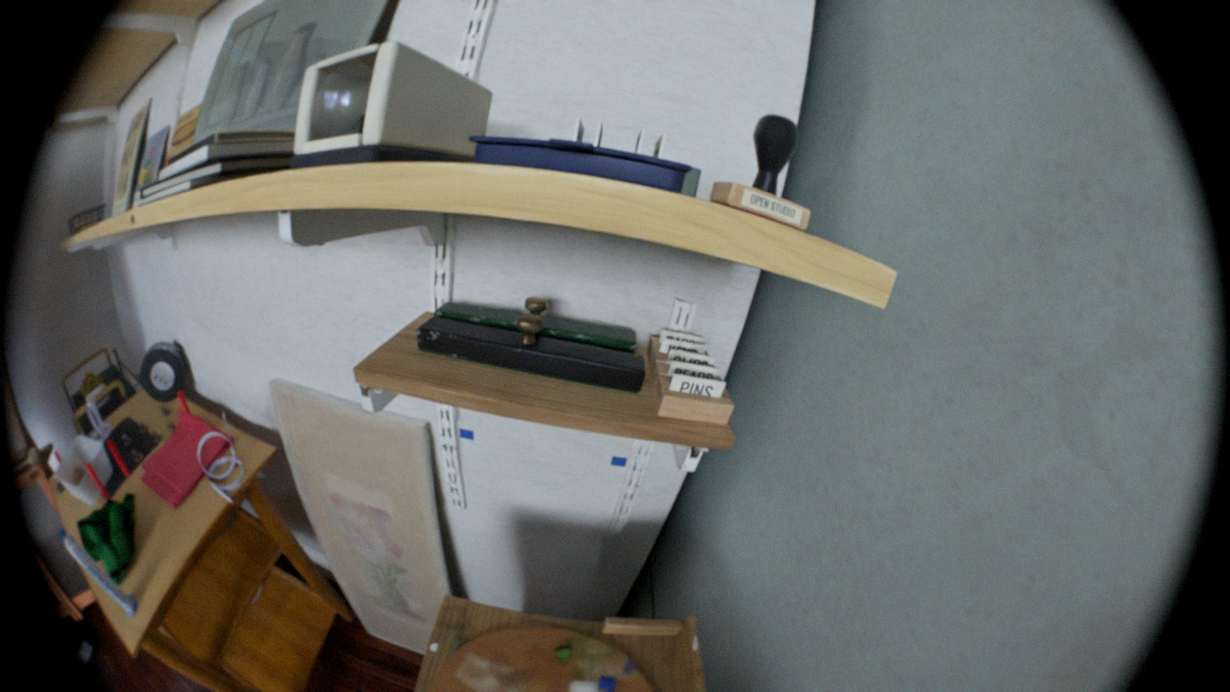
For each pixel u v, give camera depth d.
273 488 0.592
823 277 0.120
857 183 0.278
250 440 0.428
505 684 0.228
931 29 0.123
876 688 0.125
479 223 0.342
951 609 0.107
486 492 0.524
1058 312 0.080
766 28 0.239
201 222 0.292
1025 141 0.081
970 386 0.146
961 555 0.118
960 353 0.158
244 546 0.383
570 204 0.110
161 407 0.332
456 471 0.487
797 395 0.364
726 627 0.368
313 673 0.462
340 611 0.600
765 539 0.355
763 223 0.112
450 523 0.571
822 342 0.331
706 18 0.240
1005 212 0.113
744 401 0.499
